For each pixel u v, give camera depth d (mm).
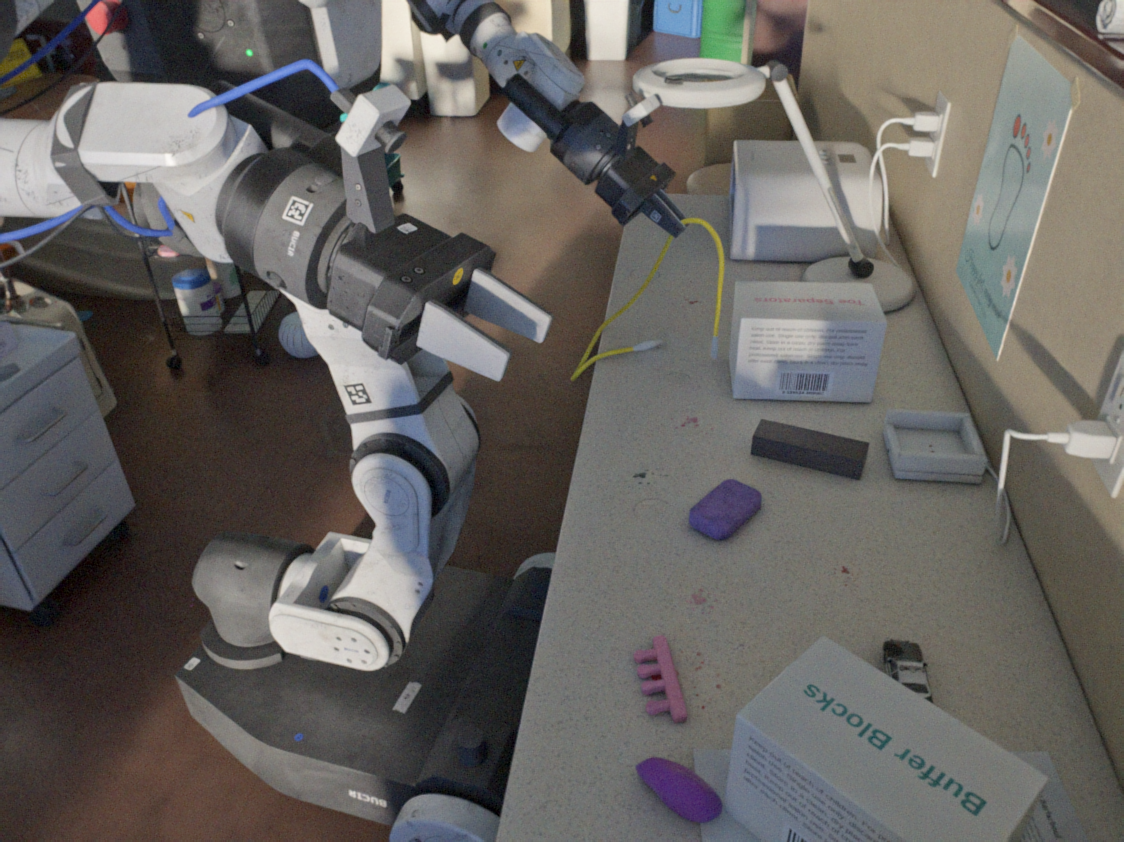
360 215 575
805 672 686
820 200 1509
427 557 1265
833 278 1449
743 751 669
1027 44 1049
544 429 2397
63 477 1815
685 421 1177
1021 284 1031
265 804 1519
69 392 1802
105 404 2506
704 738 783
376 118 530
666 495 1055
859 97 2135
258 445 2371
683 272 1540
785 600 914
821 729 644
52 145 572
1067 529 873
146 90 583
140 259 3022
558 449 2323
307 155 608
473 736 1324
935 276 1393
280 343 2815
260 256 583
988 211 1156
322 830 1478
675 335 1363
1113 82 786
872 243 1522
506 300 604
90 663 1779
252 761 1495
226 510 2156
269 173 576
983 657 847
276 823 1490
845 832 618
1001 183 1113
